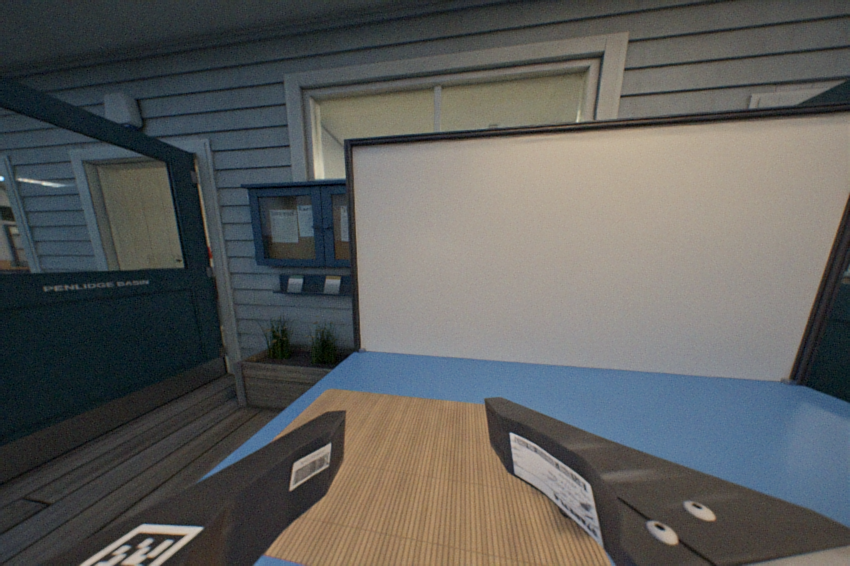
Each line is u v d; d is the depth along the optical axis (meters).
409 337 0.801
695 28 0.958
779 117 0.550
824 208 0.567
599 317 0.693
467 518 0.295
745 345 0.646
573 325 0.708
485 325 0.751
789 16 0.910
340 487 0.333
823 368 0.814
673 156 0.595
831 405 0.542
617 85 1.025
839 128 0.537
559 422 0.080
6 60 1.439
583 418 0.489
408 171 0.703
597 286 0.678
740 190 0.586
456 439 0.424
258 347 1.588
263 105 1.288
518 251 0.695
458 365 0.729
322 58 1.207
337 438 0.087
